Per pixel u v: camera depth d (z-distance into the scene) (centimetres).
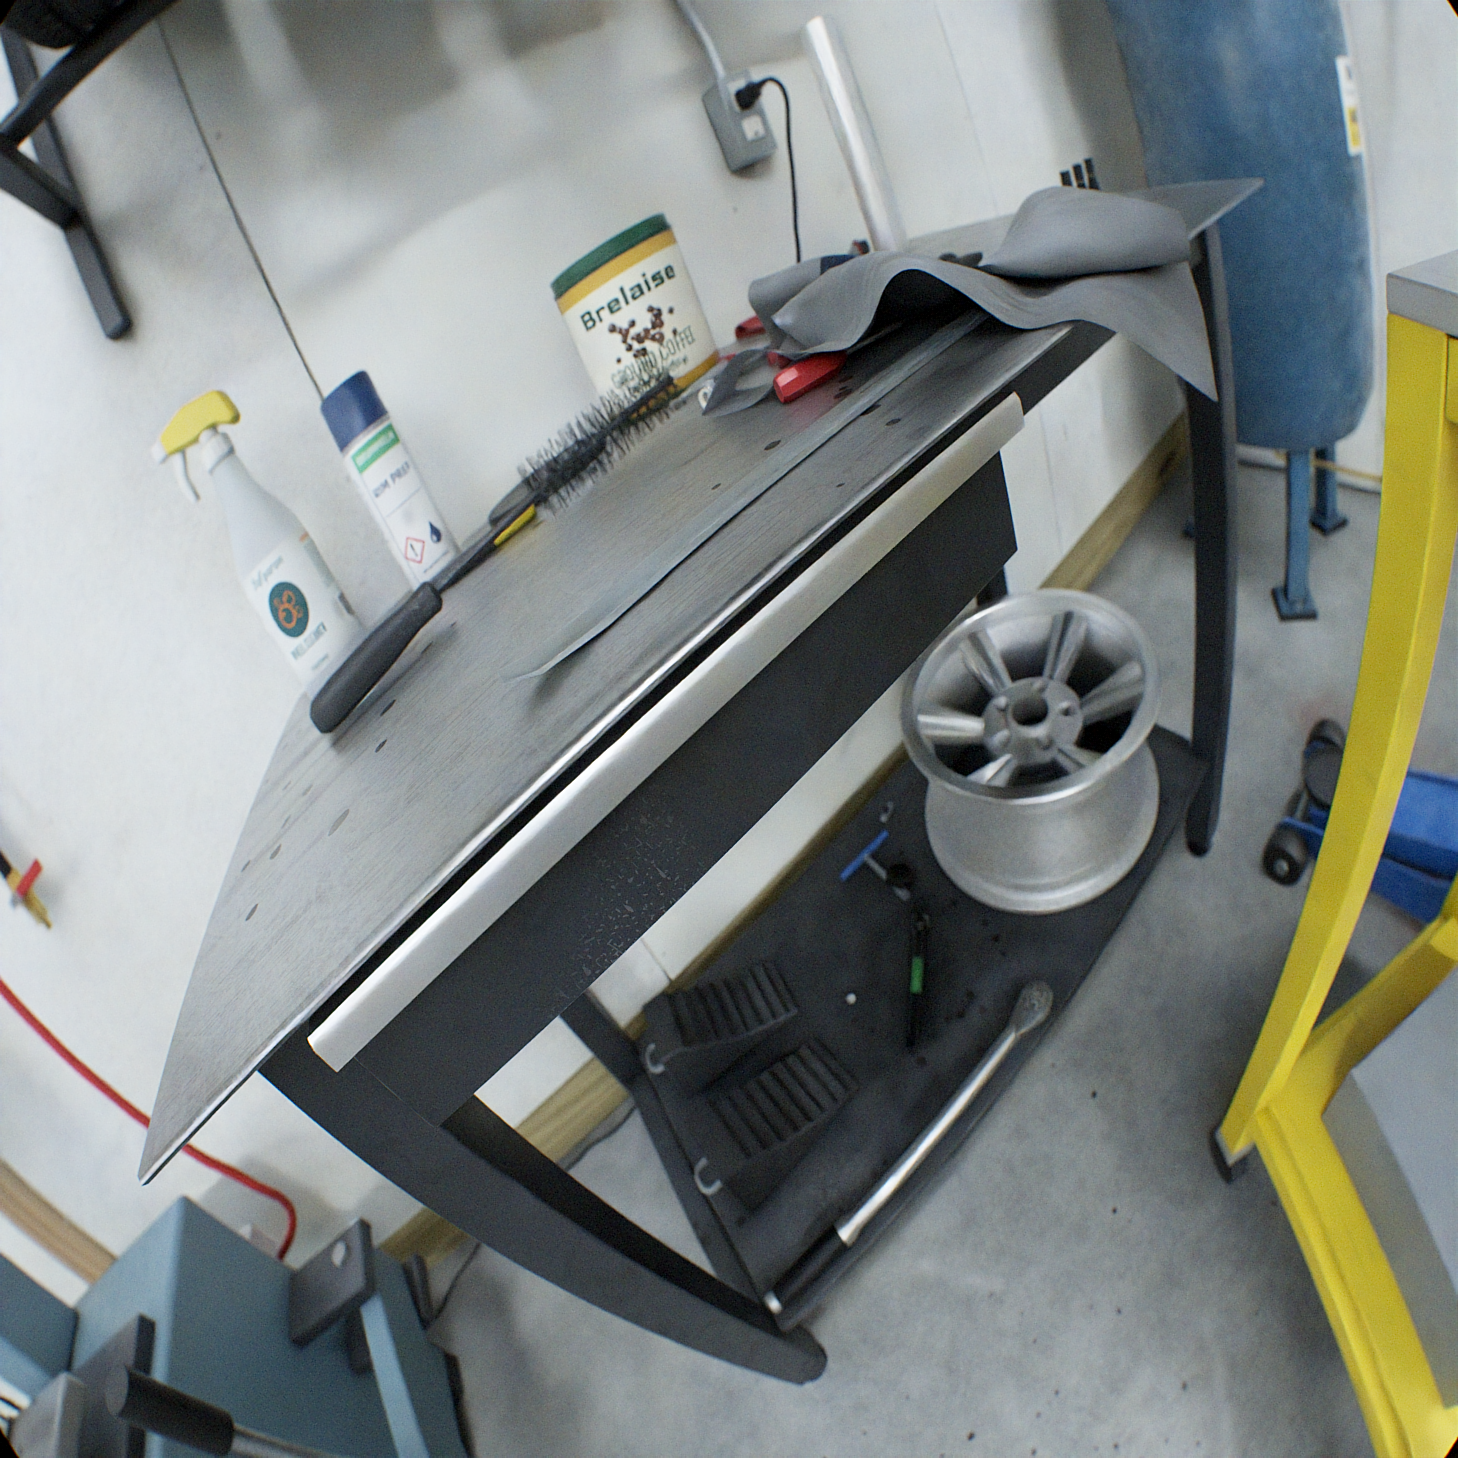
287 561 50.0
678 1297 43.0
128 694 54.7
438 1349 81.5
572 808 23.1
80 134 32.8
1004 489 34.7
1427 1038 32.0
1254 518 131.5
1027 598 92.8
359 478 53.8
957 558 34.1
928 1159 64.6
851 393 35.6
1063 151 105.7
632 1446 67.3
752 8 69.0
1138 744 65.4
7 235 30.9
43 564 44.8
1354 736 26.4
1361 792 26.6
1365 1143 33.5
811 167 81.4
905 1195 62.9
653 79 66.9
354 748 35.8
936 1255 71.8
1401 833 57.8
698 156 73.3
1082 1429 47.8
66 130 31.4
